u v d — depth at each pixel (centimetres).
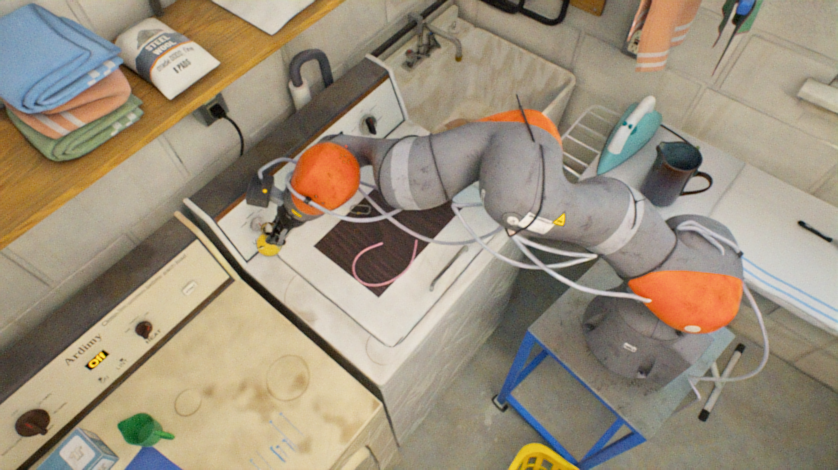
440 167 91.2
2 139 92.2
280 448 116.3
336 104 146.1
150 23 98.4
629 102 175.8
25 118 83.4
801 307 132.0
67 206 118.1
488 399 209.3
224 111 127.7
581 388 210.2
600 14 158.8
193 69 96.8
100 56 83.1
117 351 121.3
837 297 133.2
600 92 181.5
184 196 144.3
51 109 81.5
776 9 128.4
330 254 140.9
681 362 116.5
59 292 129.3
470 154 91.7
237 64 100.1
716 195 150.9
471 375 214.5
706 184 153.0
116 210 129.2
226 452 116.3
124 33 97.0
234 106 140.4
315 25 147.4
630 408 123.8
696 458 195.4
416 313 131.6
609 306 123.9
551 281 235.0
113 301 117.2
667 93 164.0
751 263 138.9
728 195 150.2
